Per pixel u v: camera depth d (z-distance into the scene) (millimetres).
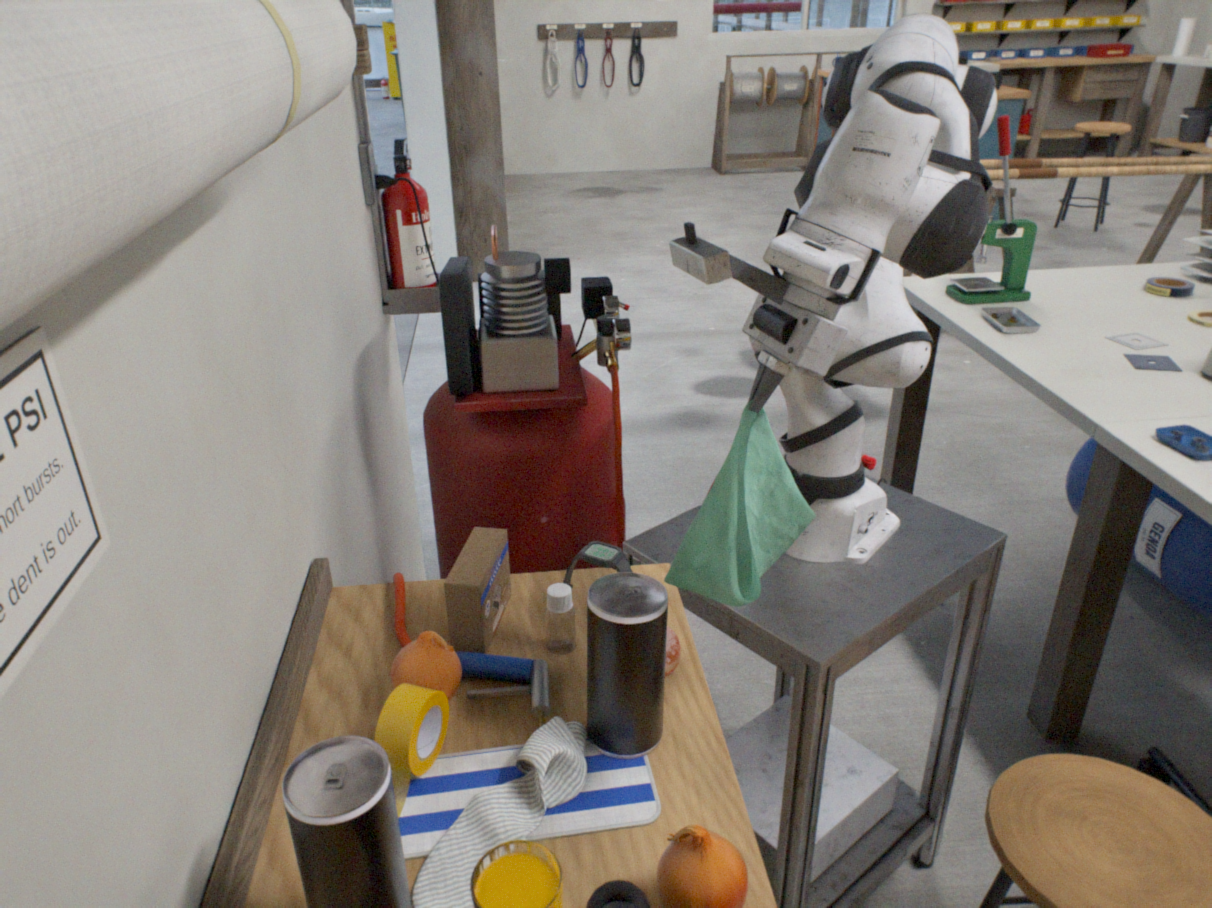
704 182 8023
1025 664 2301
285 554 1124
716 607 1314
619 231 6472
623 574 976
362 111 1883
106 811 631
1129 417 1768
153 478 739
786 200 7286
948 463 3261
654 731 975
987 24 8190
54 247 284
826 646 1212
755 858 869
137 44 360
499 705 1058
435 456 1755
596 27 8032
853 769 1677
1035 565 2687
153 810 706
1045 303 2394
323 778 726
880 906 1709
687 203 7263
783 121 8574
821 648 1209
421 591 1262
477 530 1201
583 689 1079
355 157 1849
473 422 1688
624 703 944
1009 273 2411
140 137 341
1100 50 8119
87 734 609
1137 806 1315
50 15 306
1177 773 1843
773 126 8585
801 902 1416
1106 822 1291
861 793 1628
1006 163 2256
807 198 879
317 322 1388
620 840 889
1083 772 1371
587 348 1783
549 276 1581
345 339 1610
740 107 8478
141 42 365
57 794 569
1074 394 1870
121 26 354
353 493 1596
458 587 1093
